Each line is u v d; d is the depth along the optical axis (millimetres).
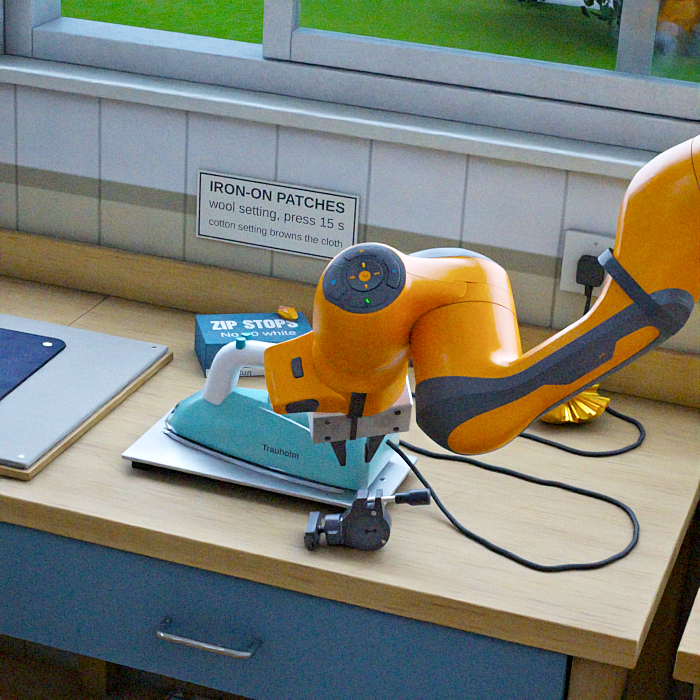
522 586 1893
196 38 2535
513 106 2342
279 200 2454
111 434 2170
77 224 2583
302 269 2487
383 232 2425
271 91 2449
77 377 2270
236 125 2441
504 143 2294
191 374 2349
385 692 1947
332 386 1600
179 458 2077
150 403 2258
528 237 2358
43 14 2564
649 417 2310
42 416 2158
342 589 1902
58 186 2571
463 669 1902
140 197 2532
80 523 1988
